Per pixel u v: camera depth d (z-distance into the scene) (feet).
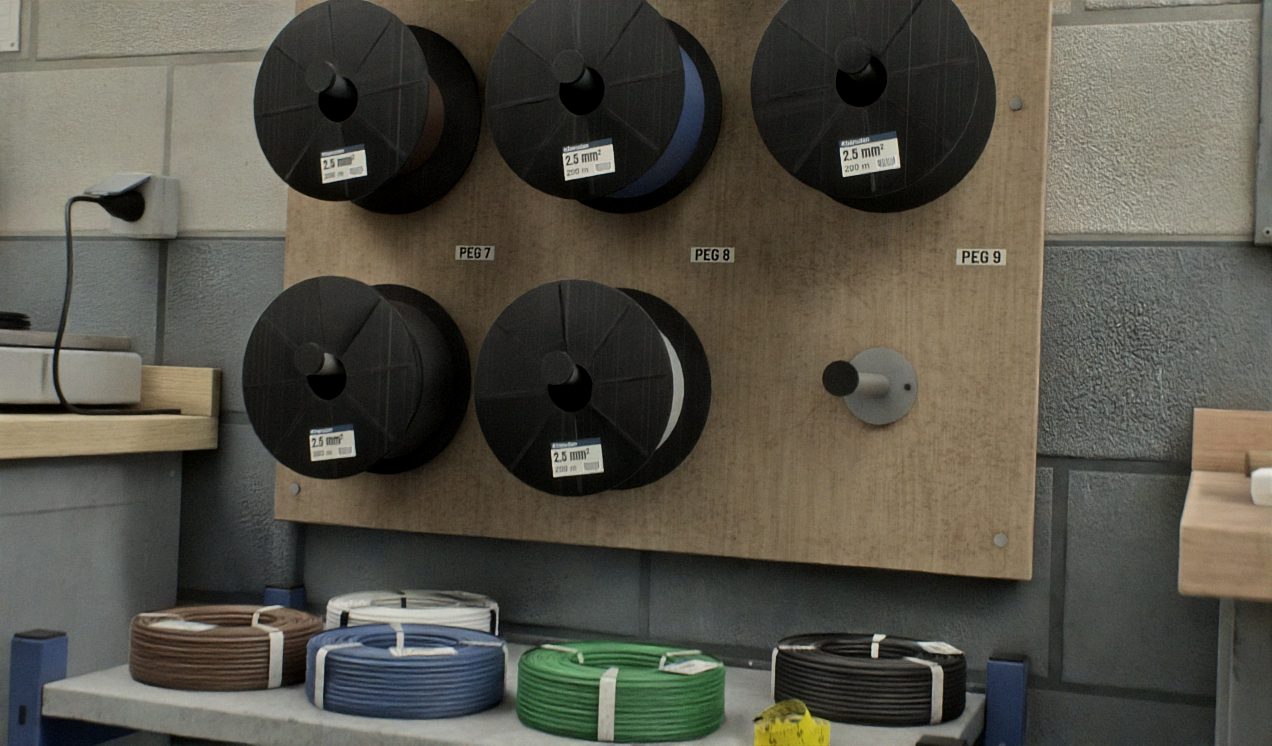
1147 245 4.983
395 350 5.290
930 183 5.026
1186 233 4.937
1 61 6.685
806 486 5.278
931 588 5.202
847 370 4.616
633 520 5.500
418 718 4.399
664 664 4.584
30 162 6.612
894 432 5.174
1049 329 5.081
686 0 5.475
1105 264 5.023
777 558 5.308
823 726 4.241
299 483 6.000
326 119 5.410
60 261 6.546
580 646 4.728
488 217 5.734
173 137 6.350
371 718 4.394
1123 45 5.021
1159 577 4.941
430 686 4.406
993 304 5.067
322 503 5.960
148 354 6.372
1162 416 4.948
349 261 5.943
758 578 5.418
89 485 5.652
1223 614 4.632
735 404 5.375
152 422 5.828
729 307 5.391
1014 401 5.036
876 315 5.205
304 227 6.018
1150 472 4.963
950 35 4.611
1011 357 5.042
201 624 4.777
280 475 6.031
